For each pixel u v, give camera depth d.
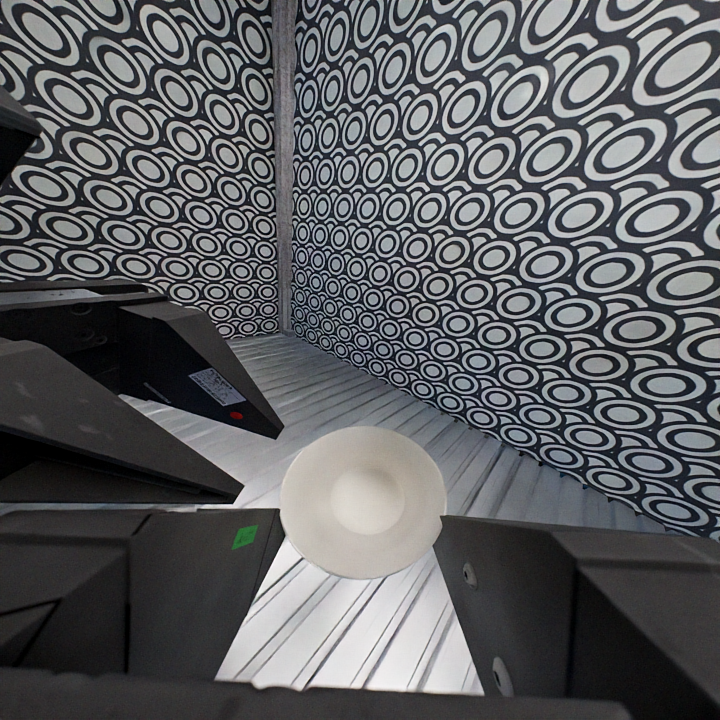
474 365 0.446
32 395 0.058
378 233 0.470
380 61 0.359
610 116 0.247
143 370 0.115
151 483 0.086
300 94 0.465
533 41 0.260
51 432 0.058
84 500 0.079
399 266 0.468
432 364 0.505
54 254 0.409
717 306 0.249
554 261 0.318
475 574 0.061
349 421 0.459
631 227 0.266
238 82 0.433
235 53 0.411
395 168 0.403
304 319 0.752
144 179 0.427
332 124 0.446
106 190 0.406
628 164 0.251
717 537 0.317
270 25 0.419
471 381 0.462
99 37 0.326
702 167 0.225
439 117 0.339
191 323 0.109
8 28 0.286
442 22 0.300
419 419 0.497
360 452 0.139
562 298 0.327
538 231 0.317
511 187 0.317
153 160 0.421
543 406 0.395
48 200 0.374
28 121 0.063
